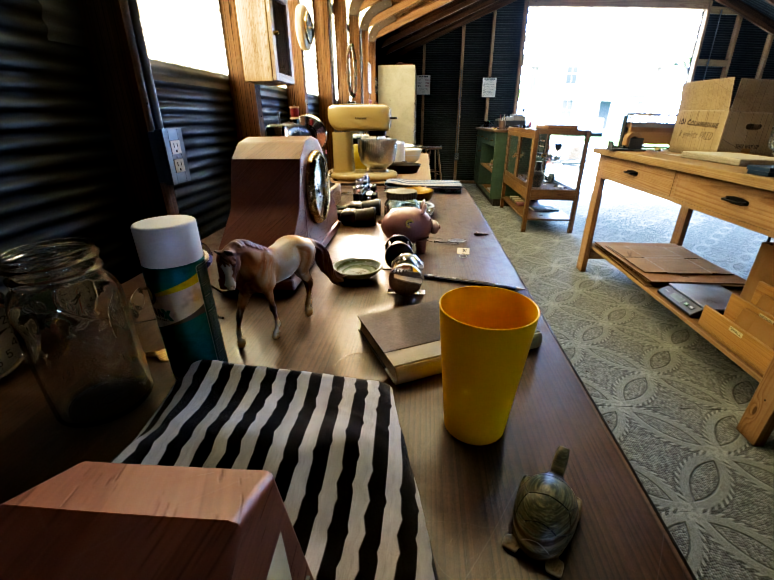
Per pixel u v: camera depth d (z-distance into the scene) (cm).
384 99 464.8
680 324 205.1
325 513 26.7
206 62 114.4
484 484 31.4
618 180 225.1
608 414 142.4
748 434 128.6
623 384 158.6
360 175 185.2
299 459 30.0
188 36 104.4
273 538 7.1
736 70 560.6
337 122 181.2
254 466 29.2
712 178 149.4
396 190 95.8
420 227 83.2
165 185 85.1
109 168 79.9
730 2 516.5
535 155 343.8
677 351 180.9
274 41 116.7
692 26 684.6
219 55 121.5
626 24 693.0
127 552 5.4
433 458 33.9
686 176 165.1
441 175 621.7
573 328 202.0
